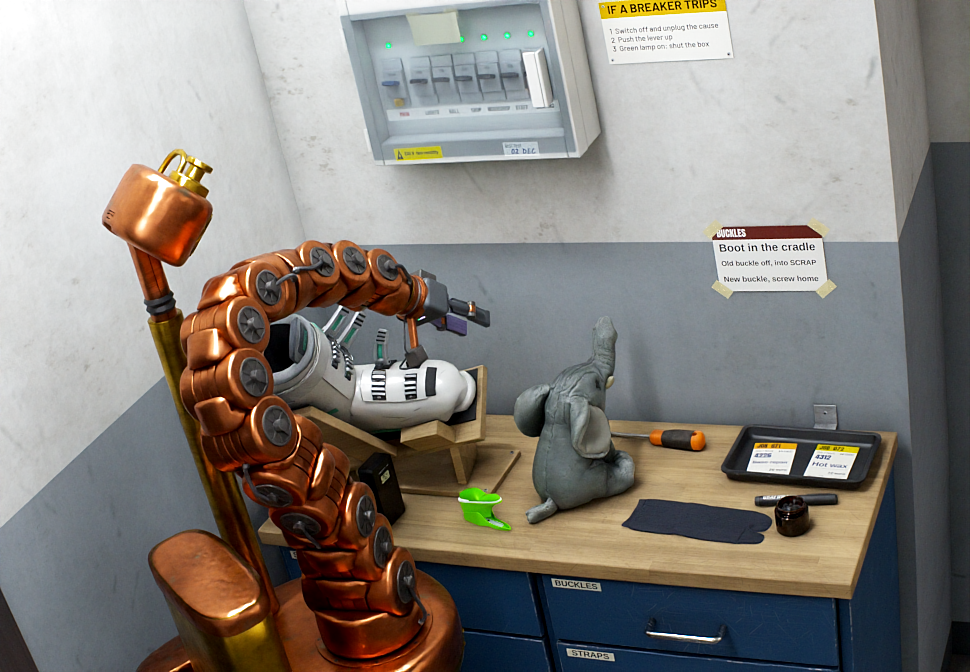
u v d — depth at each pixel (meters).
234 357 1.780
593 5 2.236
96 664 2.184
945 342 2.748
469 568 2.361
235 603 1.828
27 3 2.009
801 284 2.327
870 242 2.239
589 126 2.293
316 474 1.863
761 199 2.284
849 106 2.141
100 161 2.177
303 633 2.129
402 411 2.416
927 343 2.535
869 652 2.275
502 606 2.374
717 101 2.231
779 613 2.139
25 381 2.040
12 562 2.015
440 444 2.444
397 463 2.603
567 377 2.337
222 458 1.823
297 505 1.861
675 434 2.463
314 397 2.352
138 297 2.272
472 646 2.454
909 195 2.326
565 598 2.306
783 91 2.175
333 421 2.389
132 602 2.266
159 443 2.328
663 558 2.202
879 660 2.371
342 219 2.655
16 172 2.009
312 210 2.674
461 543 2.355
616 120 2.322
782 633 2.156
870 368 2.351
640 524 2.290
